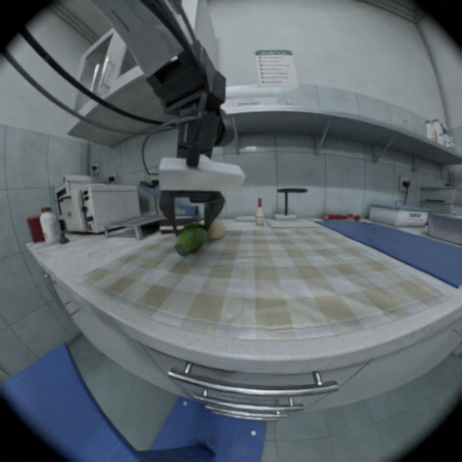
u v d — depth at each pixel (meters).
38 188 0.349
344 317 0.070
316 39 0.282
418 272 0.082
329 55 0.304
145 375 0.274
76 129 0.335
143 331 0.070
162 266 0.170
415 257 0.109
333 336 0.059
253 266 0.169
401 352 0.085
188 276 0.148
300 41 0.307
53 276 0.116
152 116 0.462
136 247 0.247
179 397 0.331
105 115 0.344
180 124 0.131
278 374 0.122
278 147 0.496
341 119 0.305
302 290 0.112
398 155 0.368
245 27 0.319
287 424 0.211
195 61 0.066
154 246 0.253
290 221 0.456
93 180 0.554
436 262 0.079
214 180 0.121
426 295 0.051
